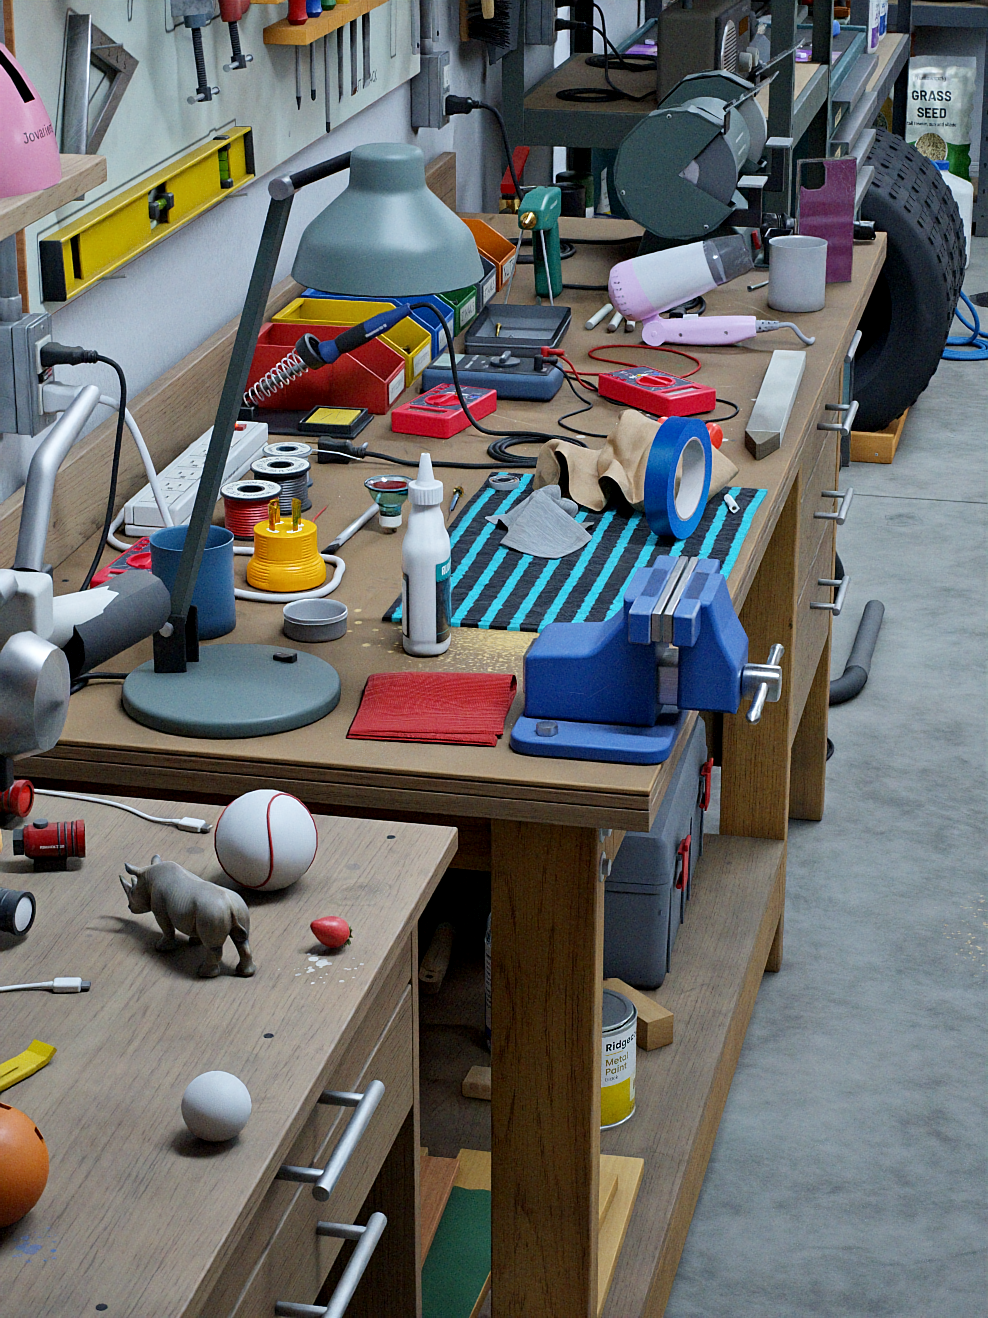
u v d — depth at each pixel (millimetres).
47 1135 1730
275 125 3370
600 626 2353
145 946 1971
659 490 2730
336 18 3403
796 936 4005
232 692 2356
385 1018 2104
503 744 2313
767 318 3643
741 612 3730
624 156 3760
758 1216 3318
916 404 6584
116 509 2877
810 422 3238
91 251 2758
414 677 2394
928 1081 3617
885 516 5798
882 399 6125
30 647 1080
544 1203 2437
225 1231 1630
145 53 2903
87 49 2679
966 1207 3336
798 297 3663
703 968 3475
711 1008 3377
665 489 2727
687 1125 3121
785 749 3783
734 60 4552
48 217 2675
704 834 3846
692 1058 3263
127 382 2985
